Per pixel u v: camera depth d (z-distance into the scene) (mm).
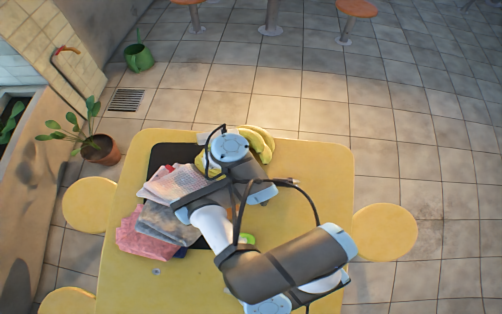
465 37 2283
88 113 1183
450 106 1858
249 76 1911
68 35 1289
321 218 771
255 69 1941
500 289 1282
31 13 990
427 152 1685
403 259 1391
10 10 898
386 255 997
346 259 360
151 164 828
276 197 797
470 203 1531
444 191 1569
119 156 1599
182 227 681
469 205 1525
